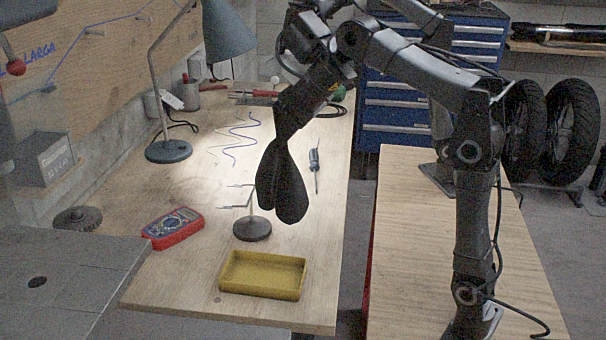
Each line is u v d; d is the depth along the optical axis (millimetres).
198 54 1842
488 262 785
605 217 2561
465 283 786
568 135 2635
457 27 2274
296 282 932
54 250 507
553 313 918
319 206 1175
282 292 879
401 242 1105
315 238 1062
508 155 2834
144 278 934
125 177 1274
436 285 981
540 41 2558
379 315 904
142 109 1446
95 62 1119
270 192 936
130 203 1165
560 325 891
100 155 1224
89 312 432
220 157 1388
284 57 842
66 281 467
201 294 900
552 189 2650
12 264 486
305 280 942
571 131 2624
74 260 494
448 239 1119
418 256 1062
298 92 830
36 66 911
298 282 932
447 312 915
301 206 985
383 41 708
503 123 711
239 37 1161
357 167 2985
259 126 1589
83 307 437
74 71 1038
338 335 1809
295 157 1400
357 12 2797
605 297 2019
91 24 1088
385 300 940
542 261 2223
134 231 1066
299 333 903
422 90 701
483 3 2574
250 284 923
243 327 743
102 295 451
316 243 1046
